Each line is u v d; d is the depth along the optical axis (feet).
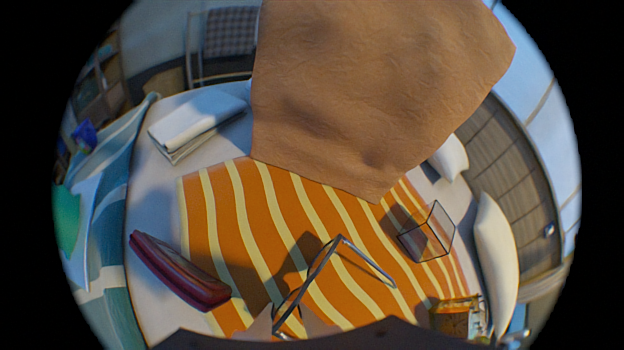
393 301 0.625
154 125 0.622
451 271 0.813
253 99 0.538
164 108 0.893
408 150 0.564
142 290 0.290
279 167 0.877
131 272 0.297
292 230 0.709
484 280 0.813
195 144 0.764
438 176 1.455
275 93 0.500
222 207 0.662
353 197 0.912
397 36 0.240
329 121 0.554
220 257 0.545
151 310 0.263
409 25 0.196
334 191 0.896
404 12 0.165
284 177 0.852
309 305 0.544
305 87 0.456
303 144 0.701
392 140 0.547
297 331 0.465
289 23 0.268
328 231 0.756
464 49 0.164
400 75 0.338
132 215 0.435
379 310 0.586
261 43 0.337
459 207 1.310
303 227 0.732
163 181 0.611
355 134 0.579
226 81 4.499
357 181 0.829
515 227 0.961
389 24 0.216
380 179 0.764
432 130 0.439
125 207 0.424
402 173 0.700
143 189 0.532
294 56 0.371
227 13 1.743
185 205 0.596
